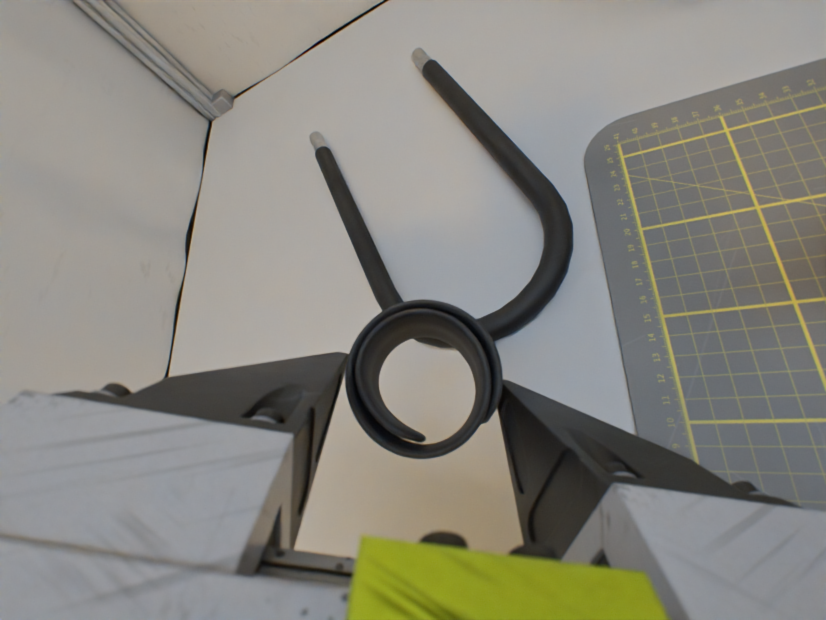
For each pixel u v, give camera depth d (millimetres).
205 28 379
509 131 247
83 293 283
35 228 263
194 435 51
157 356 322
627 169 199
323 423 87
